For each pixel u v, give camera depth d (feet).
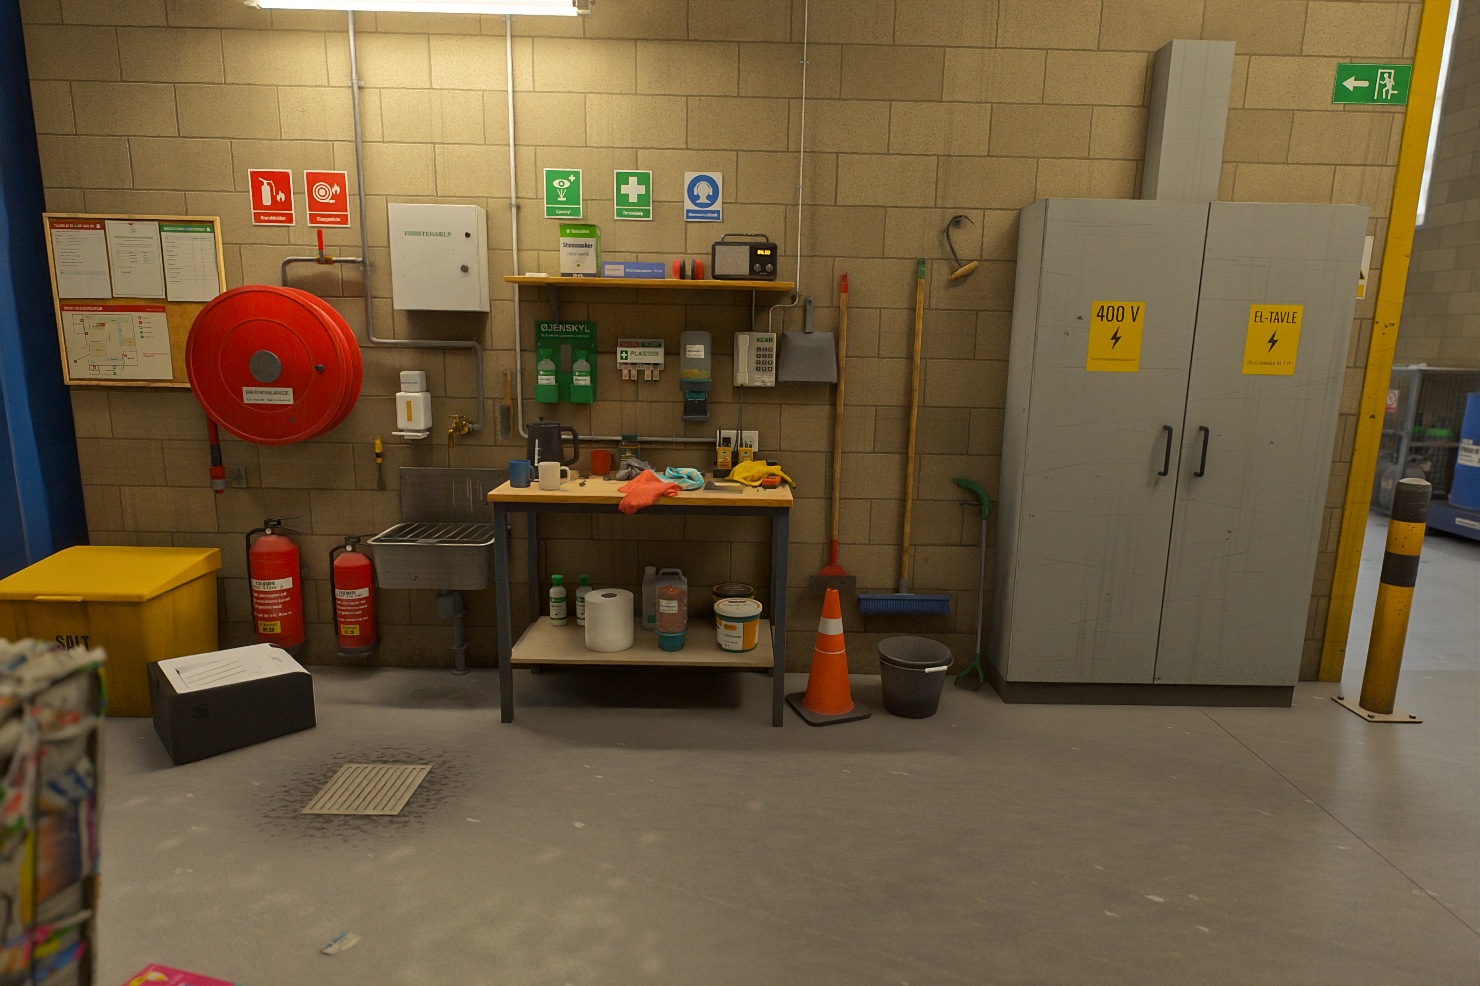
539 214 10.900
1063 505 10.672
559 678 11.757
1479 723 10.932
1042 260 10.132
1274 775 9.494
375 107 10.639
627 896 7.223
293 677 9.905
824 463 11.548
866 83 10.639
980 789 9.068
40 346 11.532
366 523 11.647
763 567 11.818
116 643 10.094
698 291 11.101
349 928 6.769
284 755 9.485
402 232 10.518
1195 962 6.586
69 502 12.083
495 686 11.448
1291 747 10.168
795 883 7.441
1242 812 8.725
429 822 8.250
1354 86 10.692
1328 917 7.140
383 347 11.199
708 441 11.415
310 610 11.875
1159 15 10.522
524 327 11.167
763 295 11.118
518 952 6.545
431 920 6.880
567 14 9.800
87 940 4.807
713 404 11.382
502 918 6.920
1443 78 25.237
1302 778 9.440
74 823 4.496
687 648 10.706
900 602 11.737
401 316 11.126
